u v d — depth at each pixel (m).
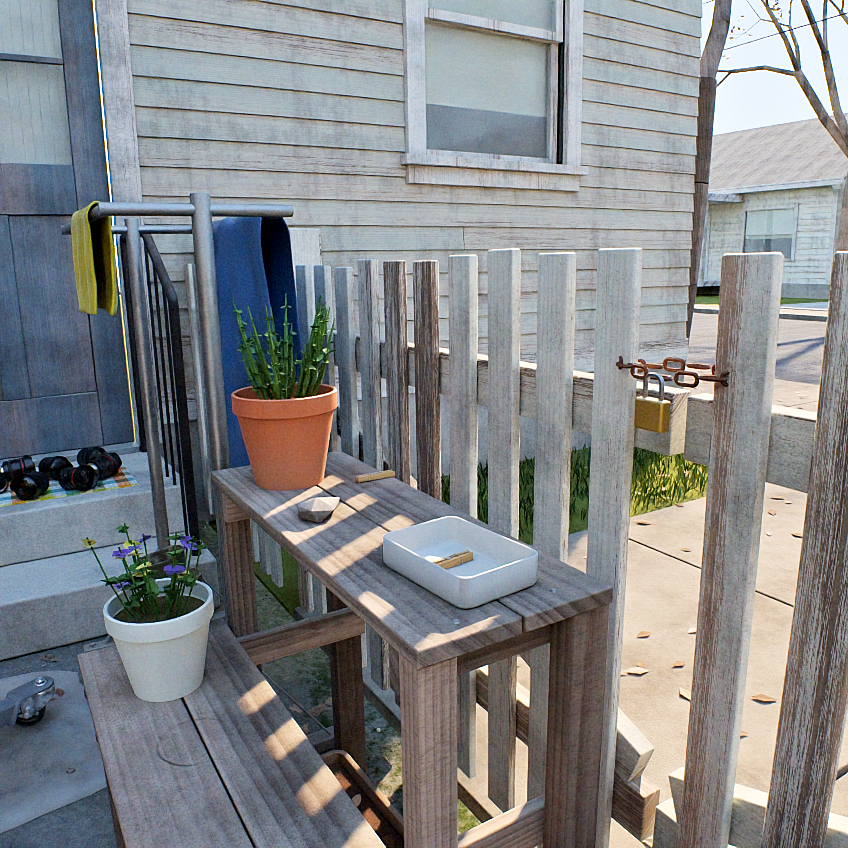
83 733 1.750
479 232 3.746
